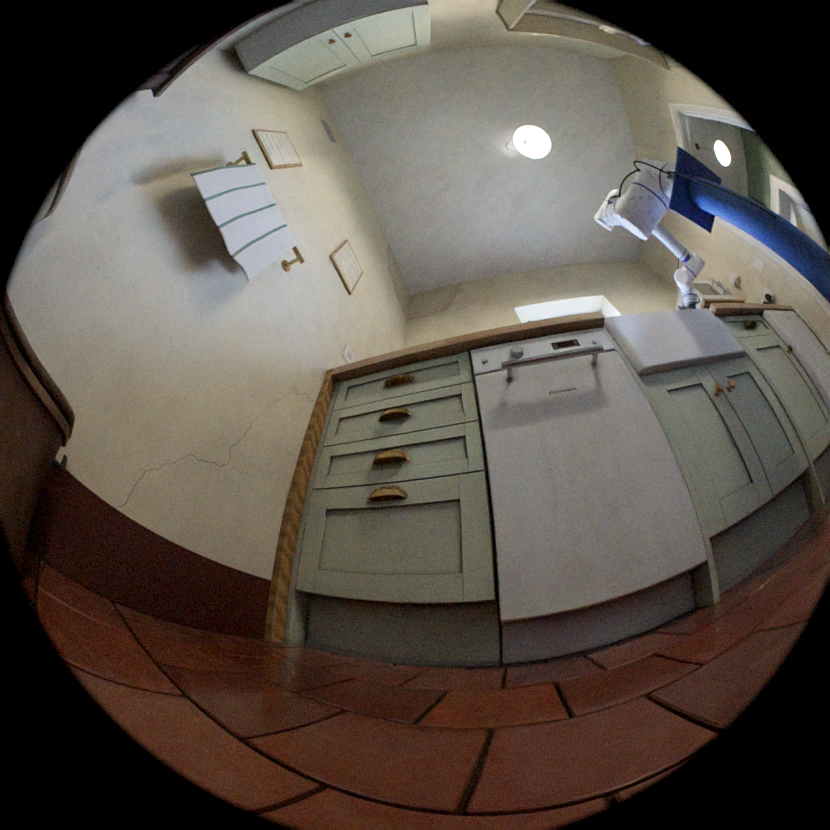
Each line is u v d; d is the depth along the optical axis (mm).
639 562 358
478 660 398
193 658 155
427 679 314
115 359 258
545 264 2322
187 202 359
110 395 249
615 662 218
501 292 2231
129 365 291
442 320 2188
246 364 613
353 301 1330
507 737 104
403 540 568
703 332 590
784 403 317
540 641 392
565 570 410
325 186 1111
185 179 322
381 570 535
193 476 414
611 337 734
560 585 395
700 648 111
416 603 480
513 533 490
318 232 1032
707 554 296
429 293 2591
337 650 470
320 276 1030
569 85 777
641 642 256
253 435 607
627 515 424
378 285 1762
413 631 475
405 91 1060
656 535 372
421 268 2451
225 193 399
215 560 404
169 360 386
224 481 490
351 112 1196
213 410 495
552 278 2182
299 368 840
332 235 1167
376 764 70
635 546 380
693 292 957
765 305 484
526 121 1215
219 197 384
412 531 576
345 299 1242
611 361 664
